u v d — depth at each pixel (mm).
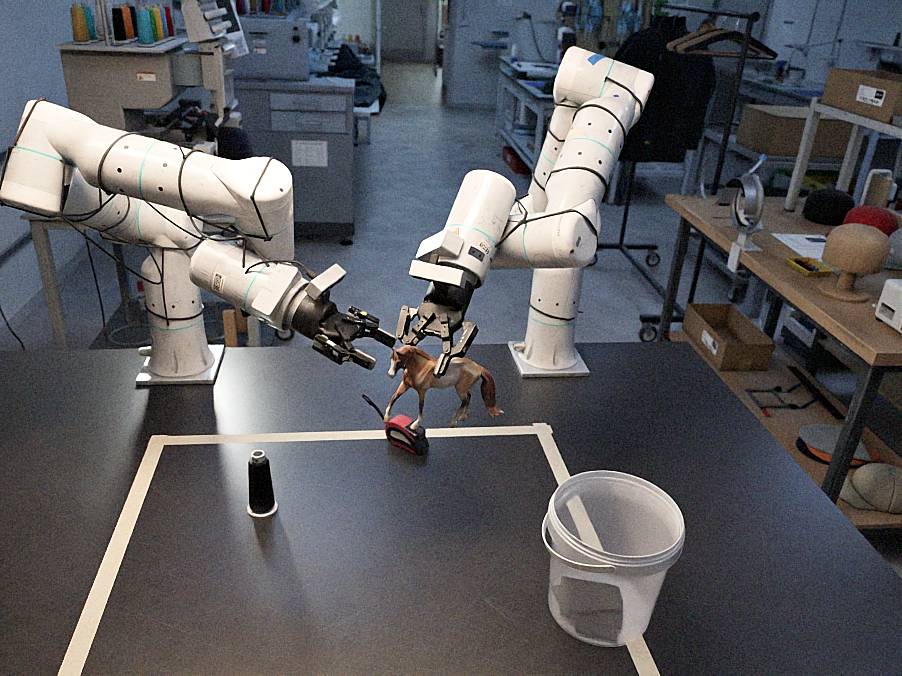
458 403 1709
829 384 3478
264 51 4370
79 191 1301
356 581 1195
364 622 1120
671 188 6710
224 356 1849
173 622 1099
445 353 1168
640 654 1093
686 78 3998
